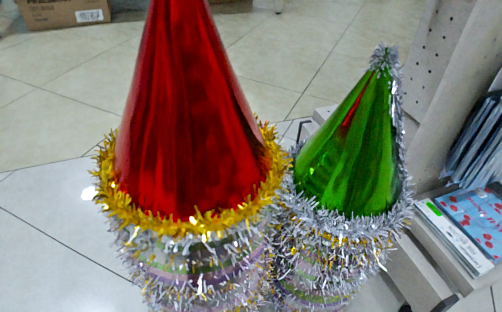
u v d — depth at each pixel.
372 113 0.352
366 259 0.456
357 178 0.380
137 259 0.331
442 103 0.459
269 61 1.431
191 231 0.270
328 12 2.013
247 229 0.289
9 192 0.785
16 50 1.398
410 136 0.497
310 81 1.315
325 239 0.420
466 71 0.431
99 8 1.628
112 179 0.294
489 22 0.383
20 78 1.212
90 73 1.261
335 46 1.602
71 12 1.592
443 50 0.402
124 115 0.275
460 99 0.470
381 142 0.367
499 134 0.447
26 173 0.839
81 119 1.031
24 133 0.963
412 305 0.577
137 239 0.297
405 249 0.575
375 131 0.359
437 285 0.523
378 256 0.468
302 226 0.421
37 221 0.728
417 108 0.464
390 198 0.409
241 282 0.375
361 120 0.358
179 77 0.233
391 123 0.367
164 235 0.277
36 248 0.675
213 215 0.279
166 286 0.340
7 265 0.640
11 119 1.012
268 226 0.366
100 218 0.748
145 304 0.606
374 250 0.419
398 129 0.379
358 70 1.413
